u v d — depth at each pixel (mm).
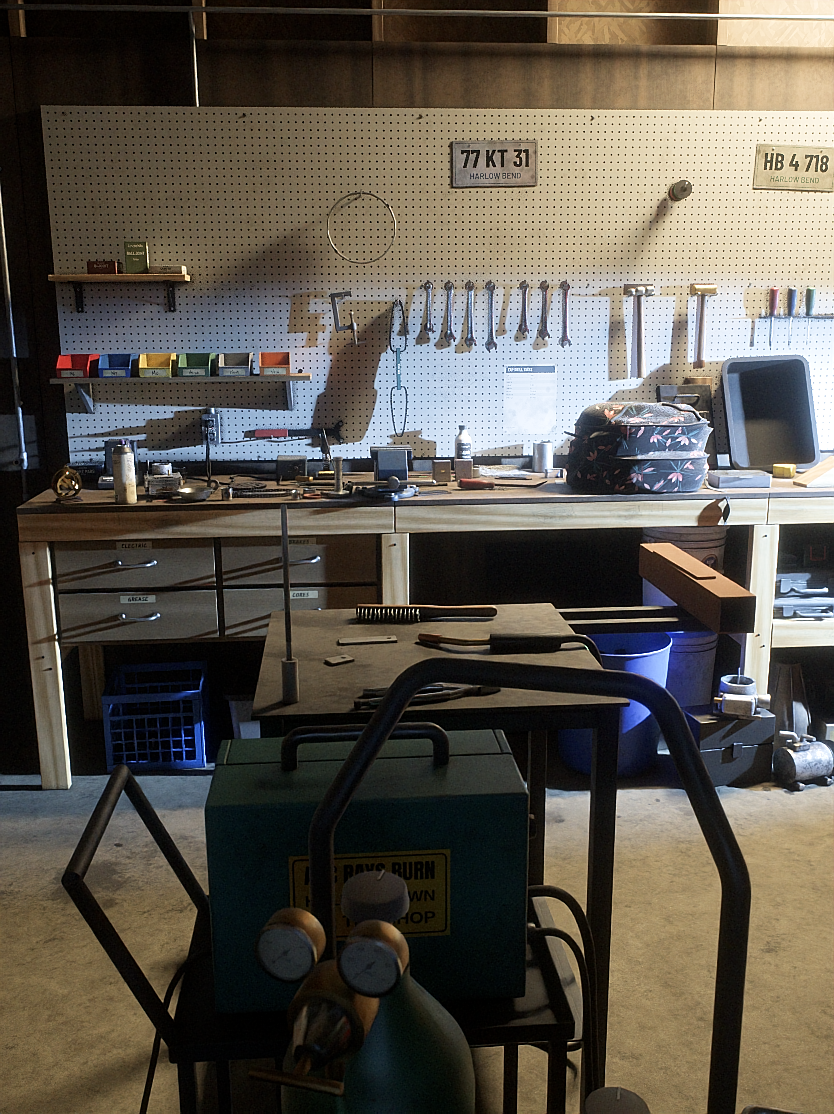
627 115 3647
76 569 3253
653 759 3497
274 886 1273
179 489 3282
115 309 3660
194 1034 1293
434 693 1651
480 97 3620
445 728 1644
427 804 1265
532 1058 2140
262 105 3570
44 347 3695
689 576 2162
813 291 3795
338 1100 824
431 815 1268
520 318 3778
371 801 1259
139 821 3174
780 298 3836
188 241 3628
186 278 3560
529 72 3614
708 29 3717
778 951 2495
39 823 3166
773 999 2319
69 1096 2044
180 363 3548
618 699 1653
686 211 3738
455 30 3679
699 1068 2107
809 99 3708
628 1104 893
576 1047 2125
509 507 3297
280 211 3629
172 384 3734
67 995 2353
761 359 3792
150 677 4002
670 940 2543
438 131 3610
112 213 3587
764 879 2817
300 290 3695
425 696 1641
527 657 1863
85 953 2509
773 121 3691
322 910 1040
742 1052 2152
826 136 3717
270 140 3574
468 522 3297
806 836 3049
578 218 3714
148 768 3529
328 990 785
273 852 1263
